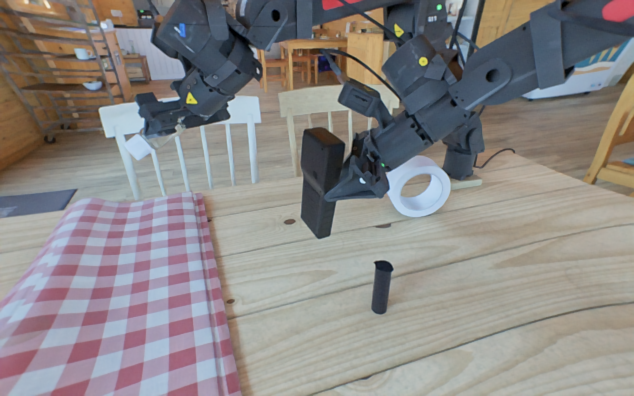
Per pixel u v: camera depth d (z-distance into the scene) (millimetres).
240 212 644
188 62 446
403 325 408
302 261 512
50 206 2129
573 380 355
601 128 3460
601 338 400
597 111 4024
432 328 403
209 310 421
